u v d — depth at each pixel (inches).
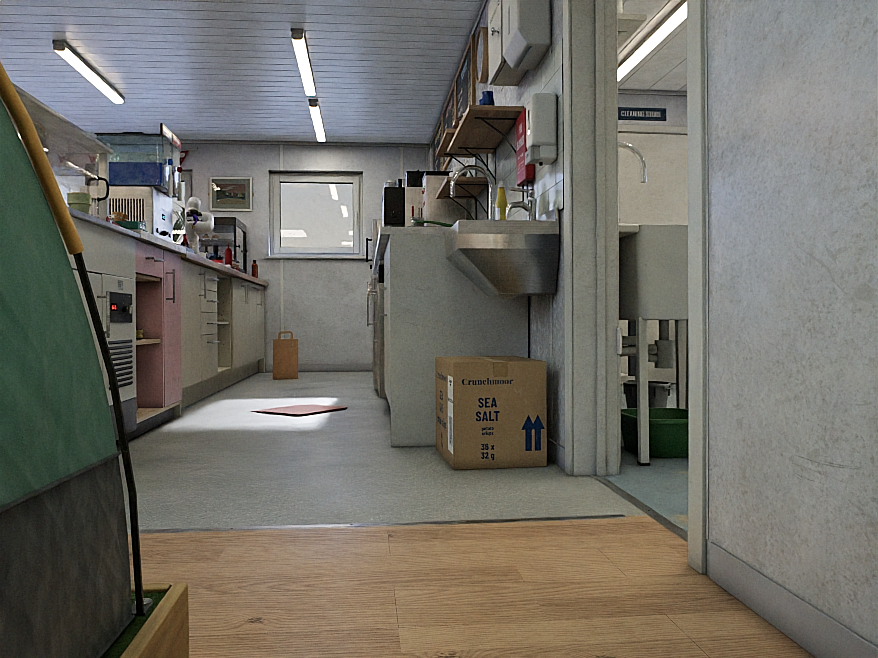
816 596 43.84
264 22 172.83
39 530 25.83
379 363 155.53
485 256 100.29
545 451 101.28
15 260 26.63
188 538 68.59
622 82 218.26
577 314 95.16
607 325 95.57
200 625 48.89
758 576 50.05
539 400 101.07
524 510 78.28
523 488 88.50
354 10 166.50
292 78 213.32
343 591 55.06
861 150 39.67
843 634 41.01
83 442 30.28
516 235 100.36
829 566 42.61
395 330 117.92
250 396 197.52
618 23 104.07
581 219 95.13
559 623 49.02
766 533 49.40
